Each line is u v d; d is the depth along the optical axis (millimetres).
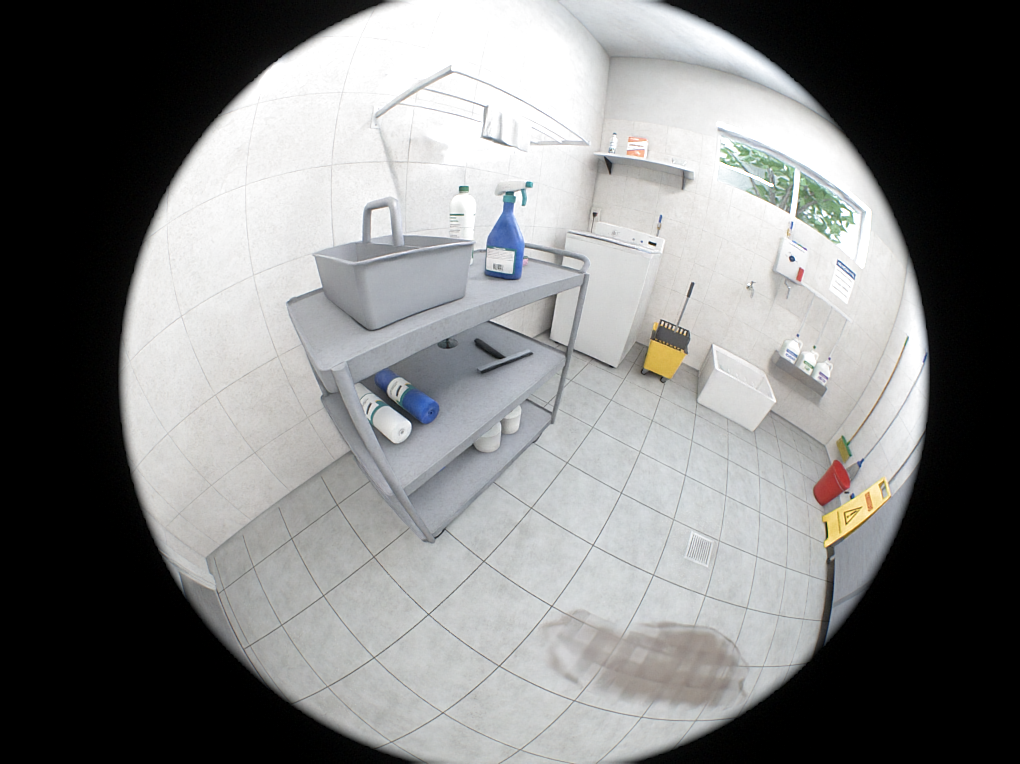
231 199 213
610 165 1557
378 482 476
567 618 585
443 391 753
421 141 616
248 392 511
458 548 778
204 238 192
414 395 627
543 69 663
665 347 1605
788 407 1476
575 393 1588
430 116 559
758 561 631
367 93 320
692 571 687
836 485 645
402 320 396
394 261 322
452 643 472
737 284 1462
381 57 216
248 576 337
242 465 511
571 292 1766
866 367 707
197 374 305
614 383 1718
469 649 463
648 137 1245
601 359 1874
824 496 734
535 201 1318
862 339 697
